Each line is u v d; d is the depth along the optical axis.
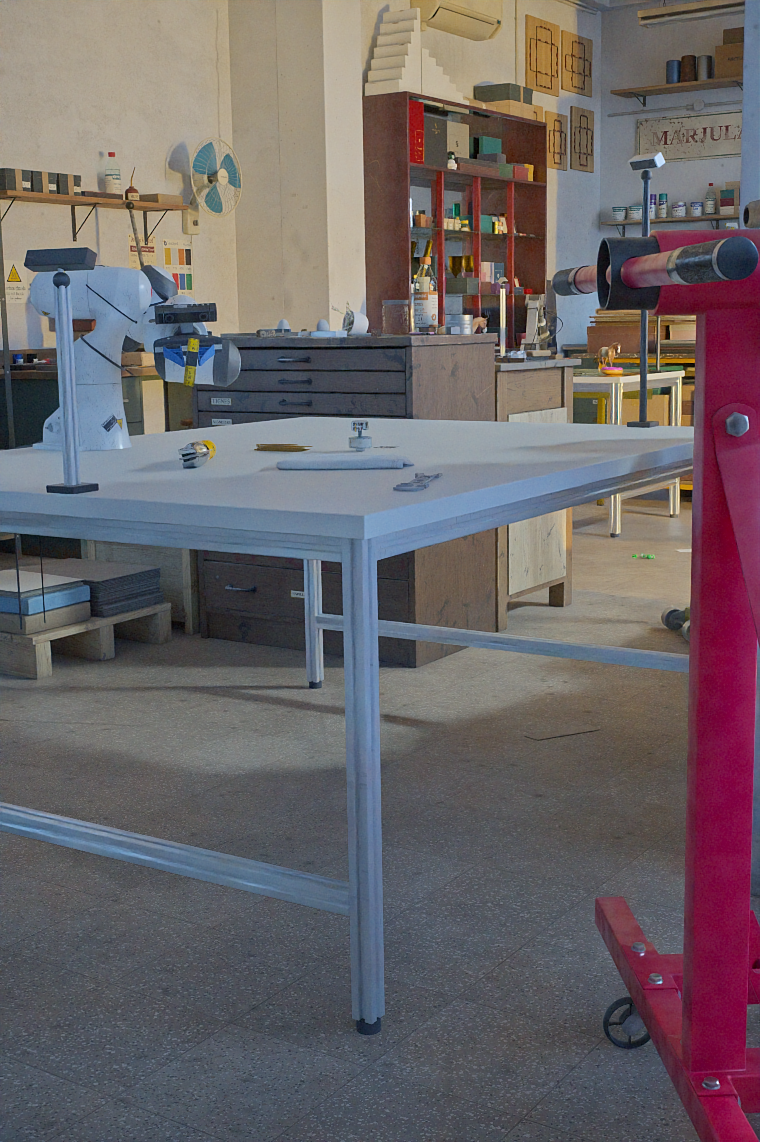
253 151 8.030
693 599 1.682
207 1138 1.866
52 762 3.488
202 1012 2.208
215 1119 1.910
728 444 1.620
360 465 2.580
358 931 2.110
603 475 2.656
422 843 2.906
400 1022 2.166
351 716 2.052
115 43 7.285
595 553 6.449
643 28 10.939
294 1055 2.074
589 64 10.956
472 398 4.522
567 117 10.724
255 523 2.078
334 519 2.003
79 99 7.112
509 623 4.995
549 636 4.780
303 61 7.756
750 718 1.681
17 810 2.498
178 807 3.148
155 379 7.644
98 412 3.068
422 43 9.045
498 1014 2.186
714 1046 1.751
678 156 10.922
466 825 3.006
